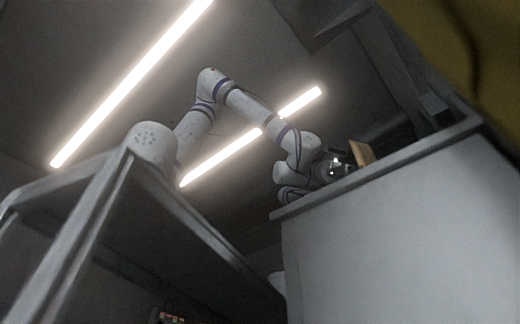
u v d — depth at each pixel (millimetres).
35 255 3696
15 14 2717
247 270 803
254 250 5915
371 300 566
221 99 1205
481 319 441
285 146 1048
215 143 3838
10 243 3557
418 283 528
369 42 2001
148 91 3288
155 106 3432
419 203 616
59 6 2662
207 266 817
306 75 3118
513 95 290
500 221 499
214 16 2703
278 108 3427
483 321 438
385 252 604
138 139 744
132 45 2912
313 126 3611
